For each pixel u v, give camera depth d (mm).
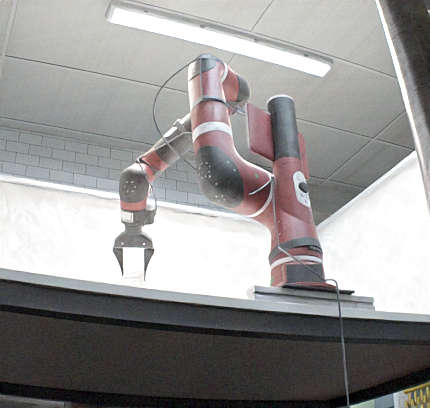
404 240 2527
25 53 3112
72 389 2262
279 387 2288
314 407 2666
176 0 2833
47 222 2605
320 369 1995
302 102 3626
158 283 2697
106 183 3850
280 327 1341
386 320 1468
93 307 1184
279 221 1559
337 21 2987
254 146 1624
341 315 1411
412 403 3950
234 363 1833
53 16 2875
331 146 4083
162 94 3516
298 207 1563
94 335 1496
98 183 3826
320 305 1414
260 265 2969
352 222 2918
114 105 3591
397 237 2584
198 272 2807
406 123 3841
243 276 2899
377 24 3000
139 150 4057
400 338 1468
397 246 2574
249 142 1624
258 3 2868
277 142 1674
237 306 1308
